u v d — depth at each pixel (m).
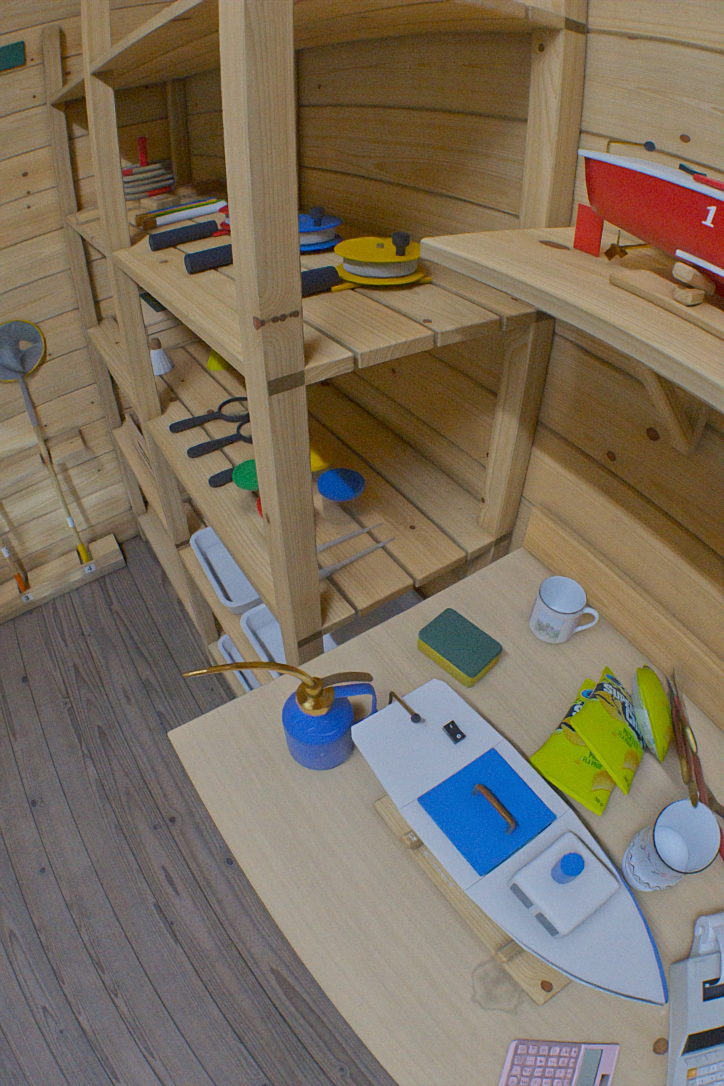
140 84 1.134
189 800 1.493
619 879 0.447
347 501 0.978
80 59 1.014
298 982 1.146
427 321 0.604
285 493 0.608
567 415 0.739
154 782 1.525
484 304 0.649
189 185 1.248
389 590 0.842
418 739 0.566
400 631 0.791
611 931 0.411
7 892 1.227
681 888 0.519
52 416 1.716
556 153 0.503
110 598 2.005
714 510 0.591
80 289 1.472
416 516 0.952
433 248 0.447
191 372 1.314
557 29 0.393
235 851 0.575
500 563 0.880
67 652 1.831
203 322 0.611
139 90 1.185
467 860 0.470
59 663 1.797
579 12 0.377
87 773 1.526
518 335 0.689
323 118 0.849
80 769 1.533
